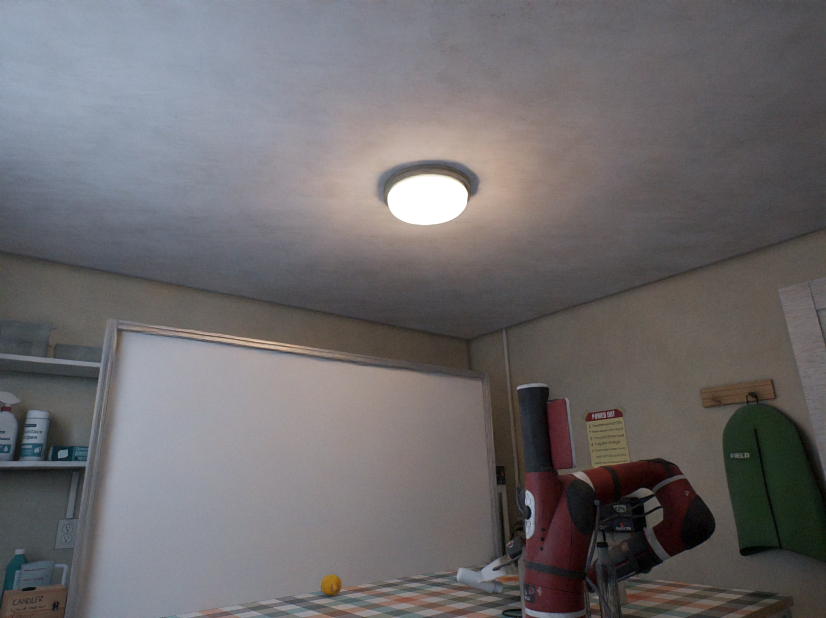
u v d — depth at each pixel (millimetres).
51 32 1256
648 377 2936
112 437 1806
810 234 2450
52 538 2232
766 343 2517
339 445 2340
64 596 1787
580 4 1228
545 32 1301
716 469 2596
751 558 2424
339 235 2319
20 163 1746
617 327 3131
